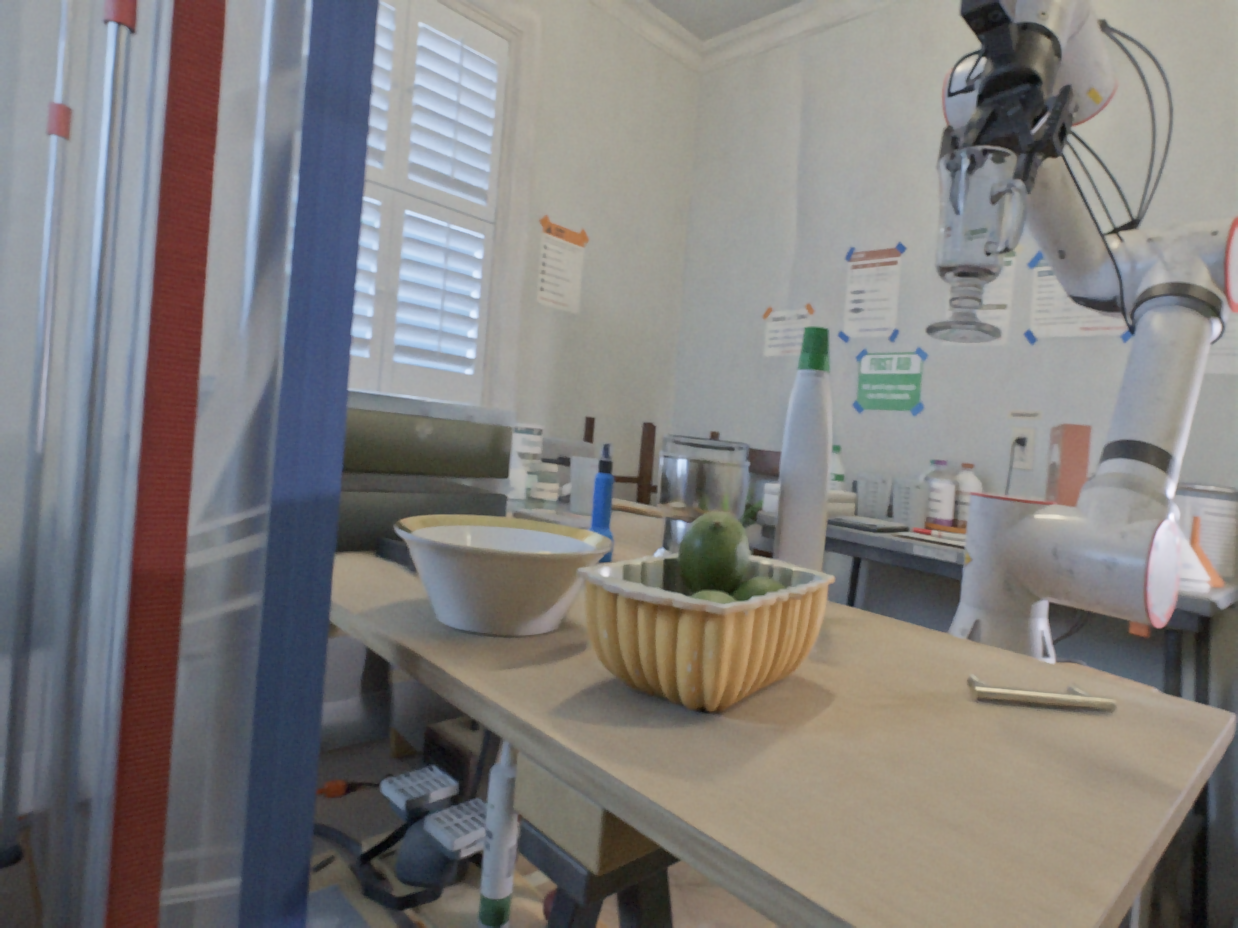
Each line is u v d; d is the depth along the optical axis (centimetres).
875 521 212.1
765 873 33.7
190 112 45.5
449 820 124.2
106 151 107.9
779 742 48.7
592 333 306.8
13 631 180.6
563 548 77.6
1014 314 237.1
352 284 53.3
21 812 182.8
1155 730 60.3
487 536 78.7
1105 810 44.1
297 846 53.2
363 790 214.6
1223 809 193.1
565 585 65.7
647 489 273.7
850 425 277.5
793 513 80.8
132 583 44.8
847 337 280.0
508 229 273.4
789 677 63.1
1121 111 218.2
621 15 305.0
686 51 332.6
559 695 52.6
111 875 45.1
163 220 44.8
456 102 255.0
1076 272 114.1
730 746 47.2
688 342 339.7
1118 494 94.9
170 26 44.5
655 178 327.0
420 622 66.7
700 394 332.7
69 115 164.6
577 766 43.5
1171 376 99.4
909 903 32.4
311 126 50.6
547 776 45.4
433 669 56.1
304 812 53.4
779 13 302.6
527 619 65.0
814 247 293.0
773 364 304.5
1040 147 72.5
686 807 38.6
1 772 179.8
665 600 48.0
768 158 311.8
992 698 62.0
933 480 227.1
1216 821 194.0
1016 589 102.4
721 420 323.1
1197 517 169.8
